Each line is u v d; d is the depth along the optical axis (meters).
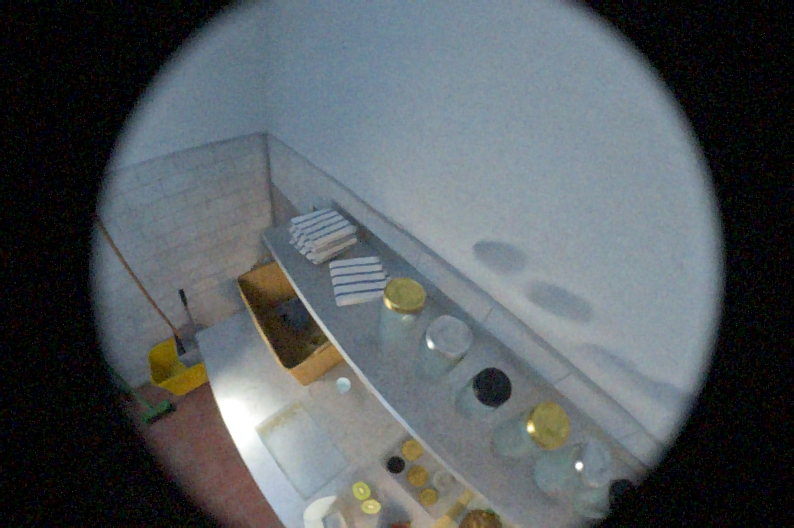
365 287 0.538
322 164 0.721
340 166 0.649
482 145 0.340
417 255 0.553
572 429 0.363
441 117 0.368
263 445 0.599
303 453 0.619
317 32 0.481
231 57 0.680
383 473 0.625
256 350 0.841
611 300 0.277
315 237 0.546
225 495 0.873
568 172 0.265
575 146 0.244
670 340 0.217
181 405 1.161
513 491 0.278
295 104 0.714
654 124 0.162
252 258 1.453
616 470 0.292
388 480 0.610
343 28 0.415
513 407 0.394
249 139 1.001
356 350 0.434
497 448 0.326
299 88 0.656
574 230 0.289
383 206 0.578
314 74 0.567
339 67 0.484
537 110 0.258
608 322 0.289
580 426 0.368
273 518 0.871
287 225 0.666
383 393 0.383
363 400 0.803
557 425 0.267
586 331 0.321
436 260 0.511
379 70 0.409
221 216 1.128
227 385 0.705
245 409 0.666
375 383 0.394
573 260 0.305
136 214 0.737
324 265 0.578
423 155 0.431
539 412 0.281
